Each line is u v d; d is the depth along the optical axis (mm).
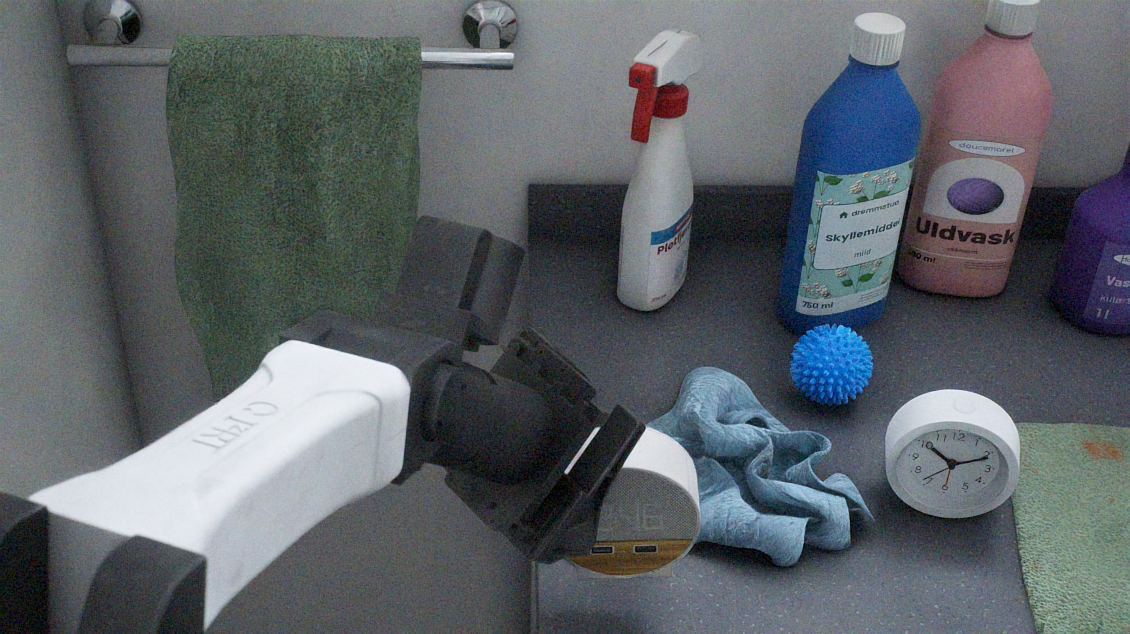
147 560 433
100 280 1273
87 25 1151
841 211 1094
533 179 1264
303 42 1099
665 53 1060
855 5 1176
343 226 1184
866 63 1040
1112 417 1101
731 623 918
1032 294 1235
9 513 448
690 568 956
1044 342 1178
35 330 1096
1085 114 1247
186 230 1188
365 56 1100
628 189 1146
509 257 722
